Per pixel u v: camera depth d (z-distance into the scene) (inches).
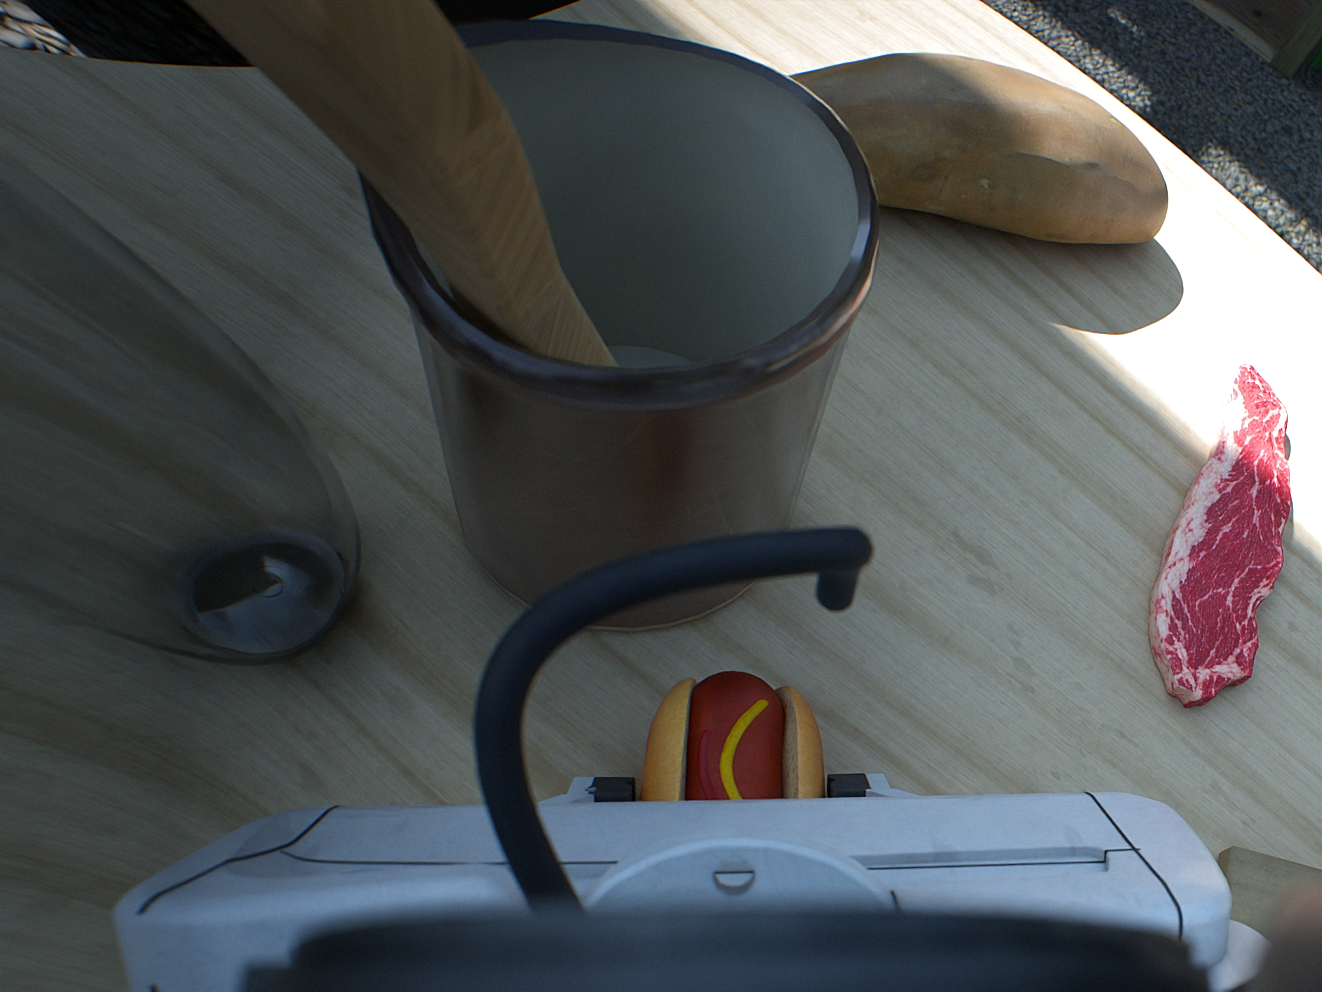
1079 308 15.16
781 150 8.98
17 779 8.56
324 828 7.15
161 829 8.71
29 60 10.35
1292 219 63.77
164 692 8.99
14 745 8.62
